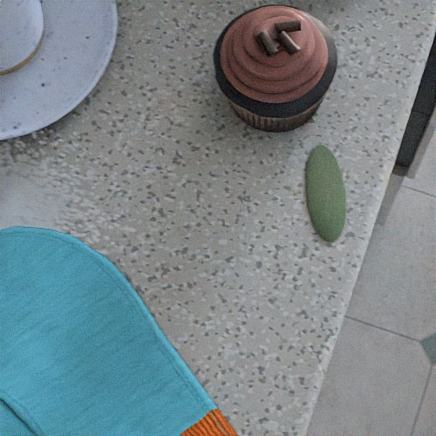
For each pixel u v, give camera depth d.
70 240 0.495
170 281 0.489
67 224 0.501
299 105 0.479
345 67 0.525
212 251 0.493
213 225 0.498
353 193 0.501
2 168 0.512
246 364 0.474
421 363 1.379
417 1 0.538
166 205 0.502
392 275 1.423
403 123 0.515
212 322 0.481
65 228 0.499
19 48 0.505
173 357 0.474
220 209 0.501
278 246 0.493
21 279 0.489
